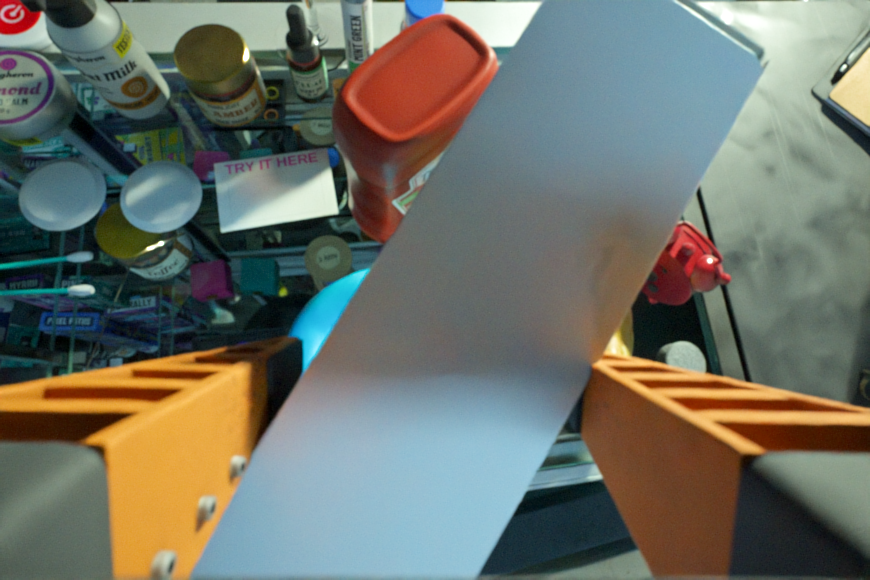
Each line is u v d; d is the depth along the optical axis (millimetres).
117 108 354
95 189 344
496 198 85
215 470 65
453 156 85
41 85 340
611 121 88
